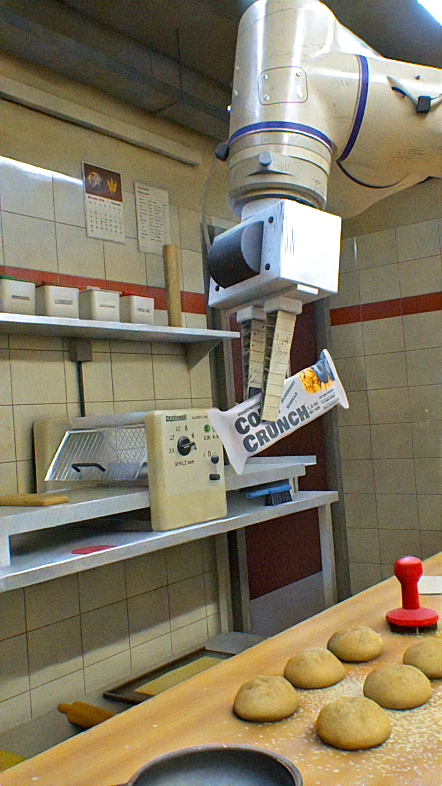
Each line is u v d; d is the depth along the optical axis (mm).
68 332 2769
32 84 2867
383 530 4308
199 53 3504
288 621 3928
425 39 3525
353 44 3137
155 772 565
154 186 3387
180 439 2398
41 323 2489
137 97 3189
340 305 4455
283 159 667
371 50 3294
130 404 3148
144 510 2658
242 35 715
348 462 4437
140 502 2333
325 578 3128
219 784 577
